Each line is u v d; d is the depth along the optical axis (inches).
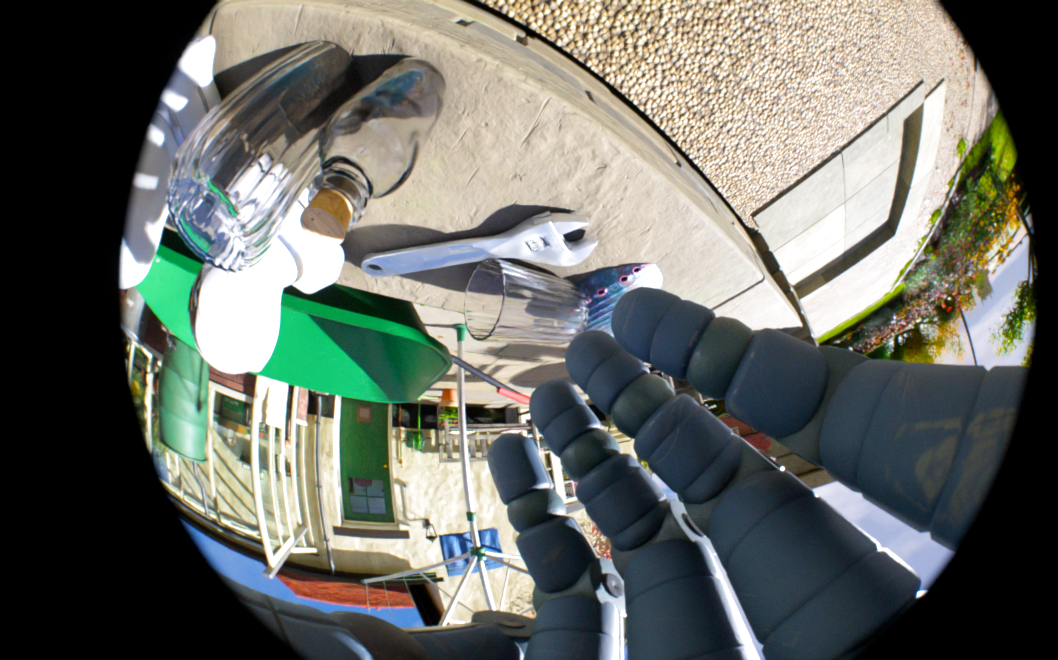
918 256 79.87
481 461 148.20
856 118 20.13
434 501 115.79
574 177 6.89
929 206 38.15
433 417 144.08
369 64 3.18
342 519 78.70
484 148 5.68
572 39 15.66
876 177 34.36
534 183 6.85
